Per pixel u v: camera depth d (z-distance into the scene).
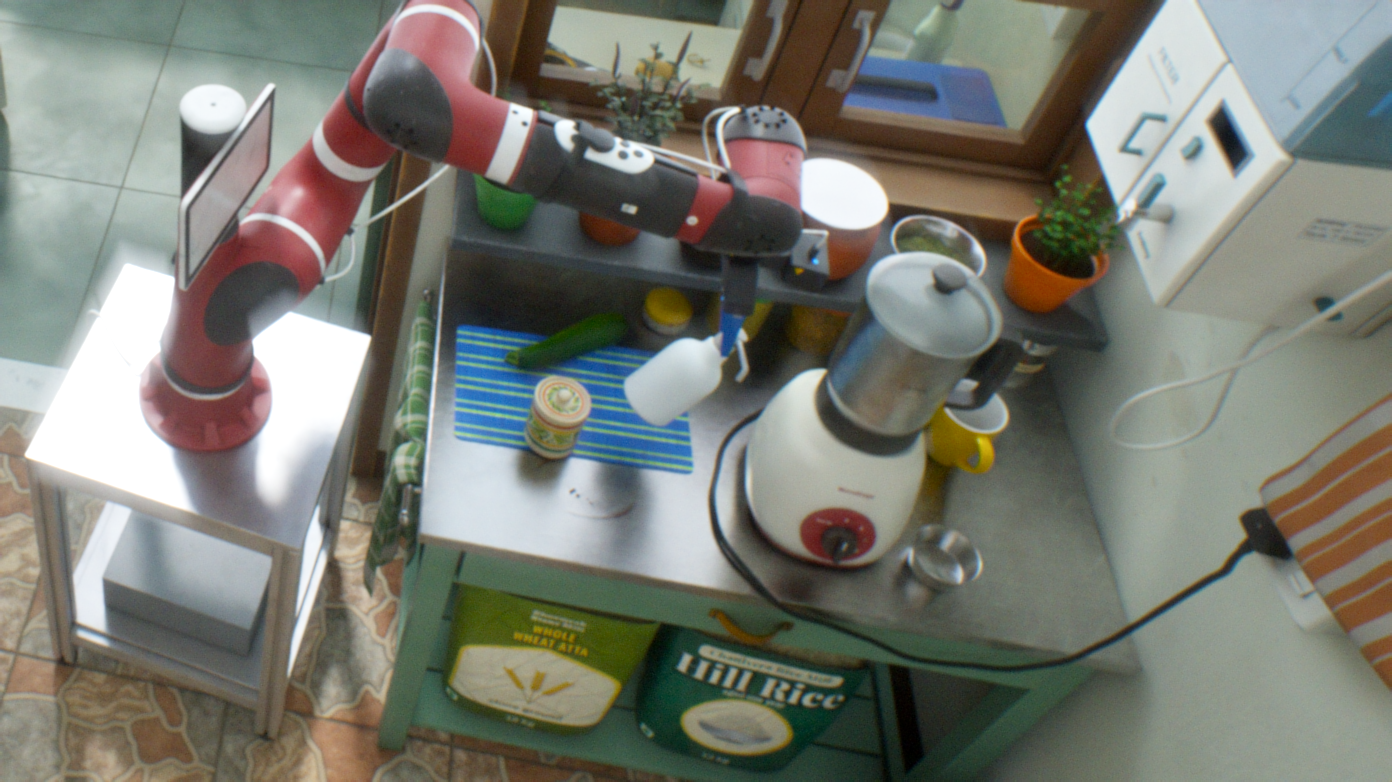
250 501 1.942
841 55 1.934
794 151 1.519
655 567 1.789
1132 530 1.776
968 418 1.906
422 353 2.105
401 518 1.915
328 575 2.596
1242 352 1.546
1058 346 1.925
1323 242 1.374
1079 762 1.825
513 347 2.041
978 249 1.890
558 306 2.101
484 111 1.480
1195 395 1.690
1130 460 1.803
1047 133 1.951
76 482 1.994
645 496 1.865
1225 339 1.650
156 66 3.650
